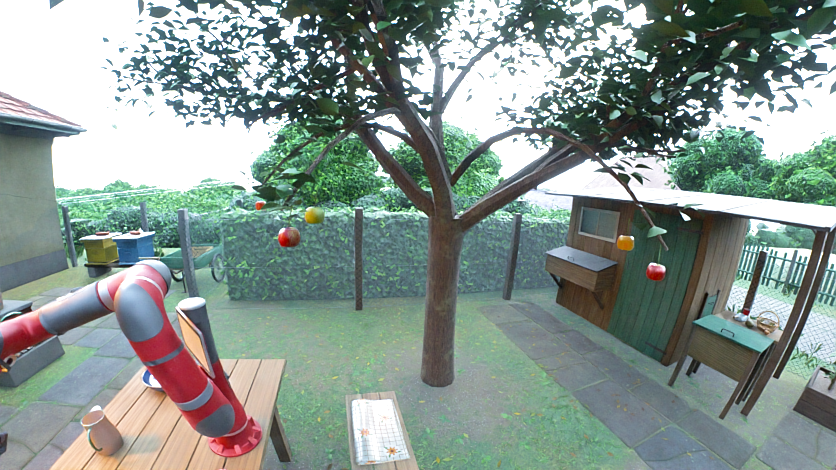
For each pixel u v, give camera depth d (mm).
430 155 1490
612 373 2353
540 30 594
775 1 370
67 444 904
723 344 1629
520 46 1861
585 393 2103
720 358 1634
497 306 4030
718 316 2026
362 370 2393
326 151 904
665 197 2564
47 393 1162
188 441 724
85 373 1504
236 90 1561
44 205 3043
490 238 4328
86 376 1479
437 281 2091
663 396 1925
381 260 3945
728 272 2349
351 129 989
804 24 269
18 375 1112
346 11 1122
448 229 1968
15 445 732
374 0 773
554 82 2290
